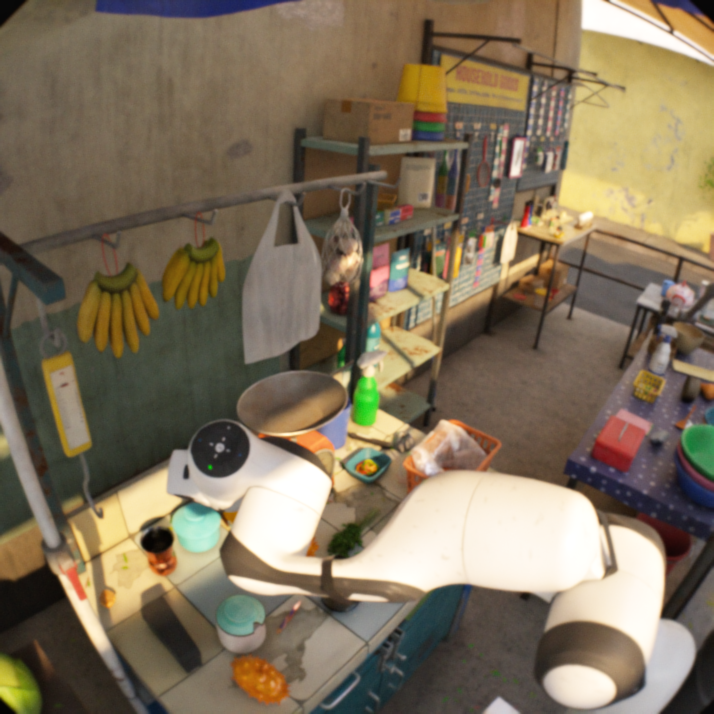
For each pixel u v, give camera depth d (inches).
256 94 68.73
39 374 58.56
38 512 26.13
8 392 22.85
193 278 38.65
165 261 68.02
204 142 65.57
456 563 18.08
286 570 21.45
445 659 69.67
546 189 167.17
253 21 62.90
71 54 46.28
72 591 29.54
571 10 138.71
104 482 72.03
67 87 47.96
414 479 52.74
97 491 71.46
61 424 23.80
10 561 61.60
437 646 71.64
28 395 58.11
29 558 64.36
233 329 82.39
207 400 83.32
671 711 46.20
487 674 67.34
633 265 249.72
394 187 51.17
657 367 83.76
